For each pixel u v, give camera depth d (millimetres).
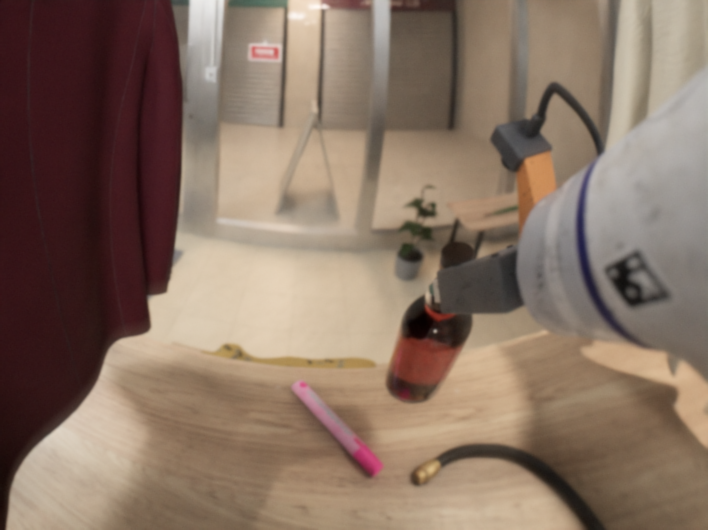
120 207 328
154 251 370
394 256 1644
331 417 189
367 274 1494
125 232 327
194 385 271
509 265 107
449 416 145
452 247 201
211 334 1043
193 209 2043
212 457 139
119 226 322
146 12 393
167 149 393
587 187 73
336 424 176
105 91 328
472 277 128
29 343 136
